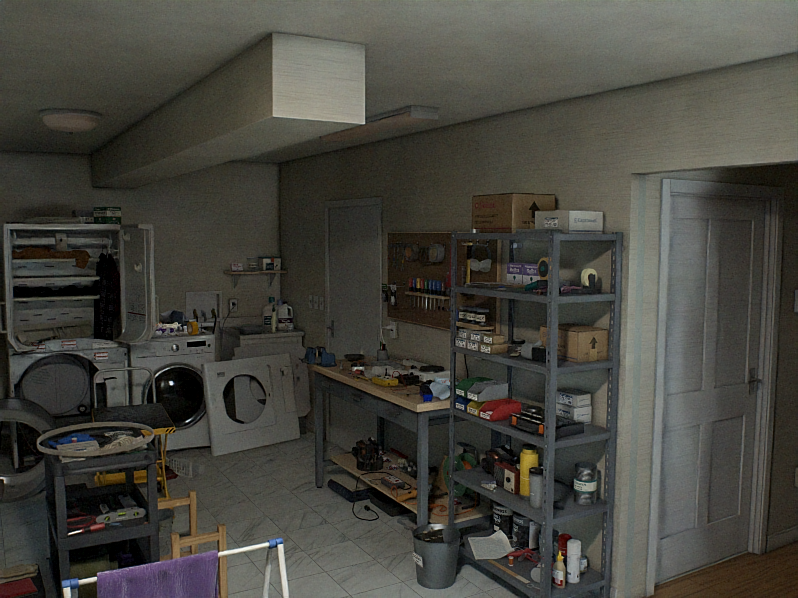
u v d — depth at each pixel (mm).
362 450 5224
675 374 3776
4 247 4919
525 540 3888
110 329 5697
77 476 5463
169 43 2643
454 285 3918
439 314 4818
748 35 2474
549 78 3237
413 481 4818
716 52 2720
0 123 4537
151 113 4200
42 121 4477
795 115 2703
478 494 4401
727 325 3963
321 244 6452
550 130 3873
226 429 6134
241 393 6438
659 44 2623
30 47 2670
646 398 3573
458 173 4617
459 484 4378
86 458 3315
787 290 4103
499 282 4044
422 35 2544
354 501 4898
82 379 6171
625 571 3596
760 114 2828
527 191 4054
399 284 5252
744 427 4091
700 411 3881
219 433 6040
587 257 3678
